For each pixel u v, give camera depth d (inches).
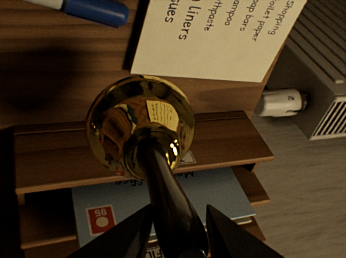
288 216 21.02
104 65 12.62
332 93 22.53
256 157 14.62
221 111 16.37
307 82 24.46
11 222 17.23
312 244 19.92
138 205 12.61
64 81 12.55
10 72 11.65
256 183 15.92
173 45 12.53
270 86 28.28
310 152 25.73
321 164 25.02
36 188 11.52
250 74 14.77
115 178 12.48
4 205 16.12
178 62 13.12
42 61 11.74
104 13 10.51
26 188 11.40
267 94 22.93
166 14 11.59
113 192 12.79
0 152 13.88
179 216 5.67
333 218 21.63
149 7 11.22
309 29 29.05
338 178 24.32
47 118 13.45
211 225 5.87
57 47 11.56
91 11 10.34
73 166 12.37
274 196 21.94
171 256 5.27
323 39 28.06
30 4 10.35
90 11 10.33
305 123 24.94
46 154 12.51
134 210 12.43
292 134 26.83
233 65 14.11
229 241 4.95
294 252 19.30
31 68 11.79
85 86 12.98
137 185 13.24
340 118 24.26
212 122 15.68
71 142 13.15
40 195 13.24
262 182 22.59
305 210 21.63
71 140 13.22
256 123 26.90
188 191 13.53
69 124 13.80
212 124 15.58
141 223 5.51
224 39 13.06
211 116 15.97
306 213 21.47
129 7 11.39
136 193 12.97
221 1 11.90
